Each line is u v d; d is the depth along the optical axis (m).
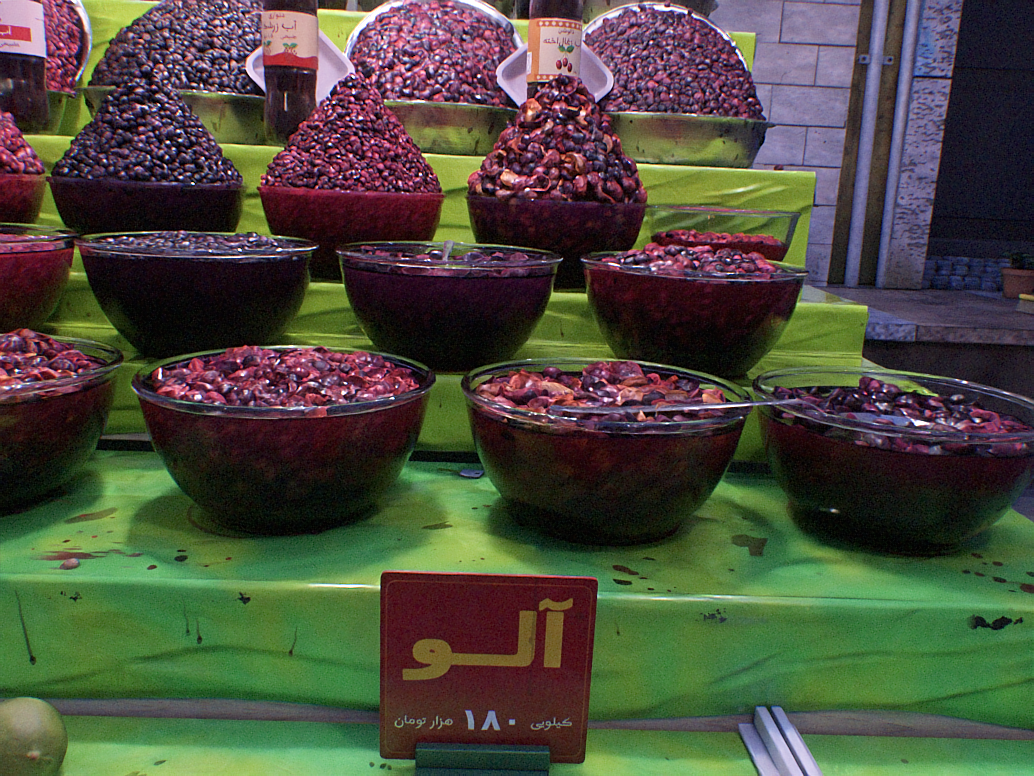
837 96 3.660
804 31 3.600
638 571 0.753
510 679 0.655
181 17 1.552
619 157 1.235
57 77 1.621
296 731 0.707
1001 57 4.222
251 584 0.697
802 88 3.650
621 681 0.723
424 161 1.278
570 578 0.635
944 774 0.692
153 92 1.222
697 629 0.716
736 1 3.569
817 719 0.739
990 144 4.312
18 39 1.395
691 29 1.667
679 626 0.712
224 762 0.668
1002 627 0.721
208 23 1.563
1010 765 0.707
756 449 1.023
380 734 0.665
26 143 1.292
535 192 1.183
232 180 1.261
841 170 3.848
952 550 0.829
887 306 3.262
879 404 0.882
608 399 0.836
